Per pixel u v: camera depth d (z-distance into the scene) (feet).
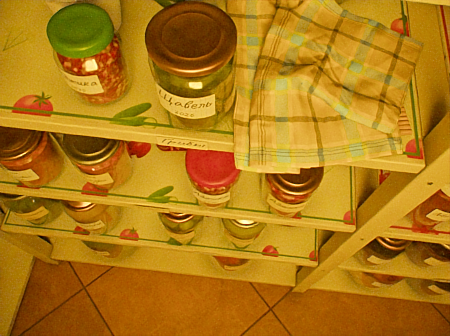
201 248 3.298
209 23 1.341
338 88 1.645
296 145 1.544
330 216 2.400
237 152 1.565
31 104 1.607
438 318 4.485
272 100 1.599
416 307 4.526
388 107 1.614
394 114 1.592
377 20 1.913
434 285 3.880
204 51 1.286
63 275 4.492
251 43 1.798
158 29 1.318
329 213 2.409
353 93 1.658
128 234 3.320
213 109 1.452
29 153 2.089
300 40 1.761
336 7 1.906
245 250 3.308
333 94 1.602
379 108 1.605
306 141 1.547
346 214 2.411
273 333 4.330
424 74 1.780
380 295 4.259
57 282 4.455
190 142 1.591
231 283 4.542
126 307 4.374
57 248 4.307
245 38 1.811
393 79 1.731
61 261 4.559
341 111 1.588
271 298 4.491
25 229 3.297
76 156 2.072
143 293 4.447
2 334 3.911
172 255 4.334
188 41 1.302
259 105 1.591
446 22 1.931
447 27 1.916
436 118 1.676
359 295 4.554
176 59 1.266
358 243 2.571
